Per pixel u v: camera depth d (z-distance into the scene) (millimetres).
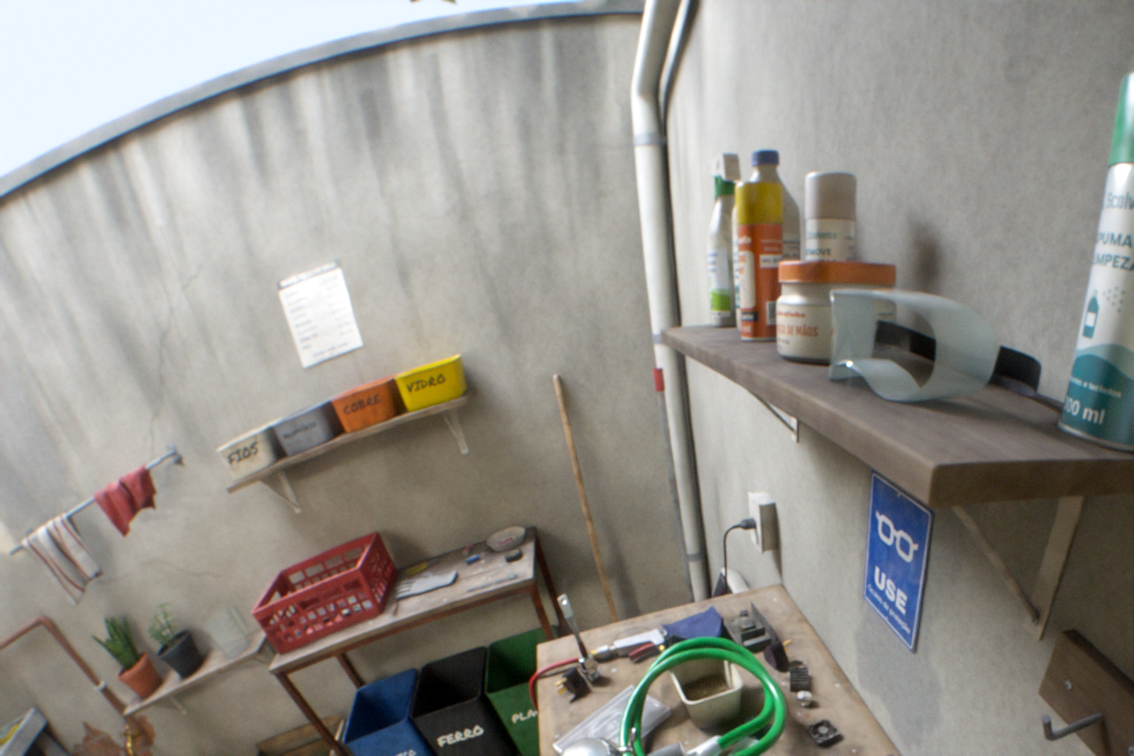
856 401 294
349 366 1035
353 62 466
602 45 695
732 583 1408
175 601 1124
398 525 1437
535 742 1873
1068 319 303
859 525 733
